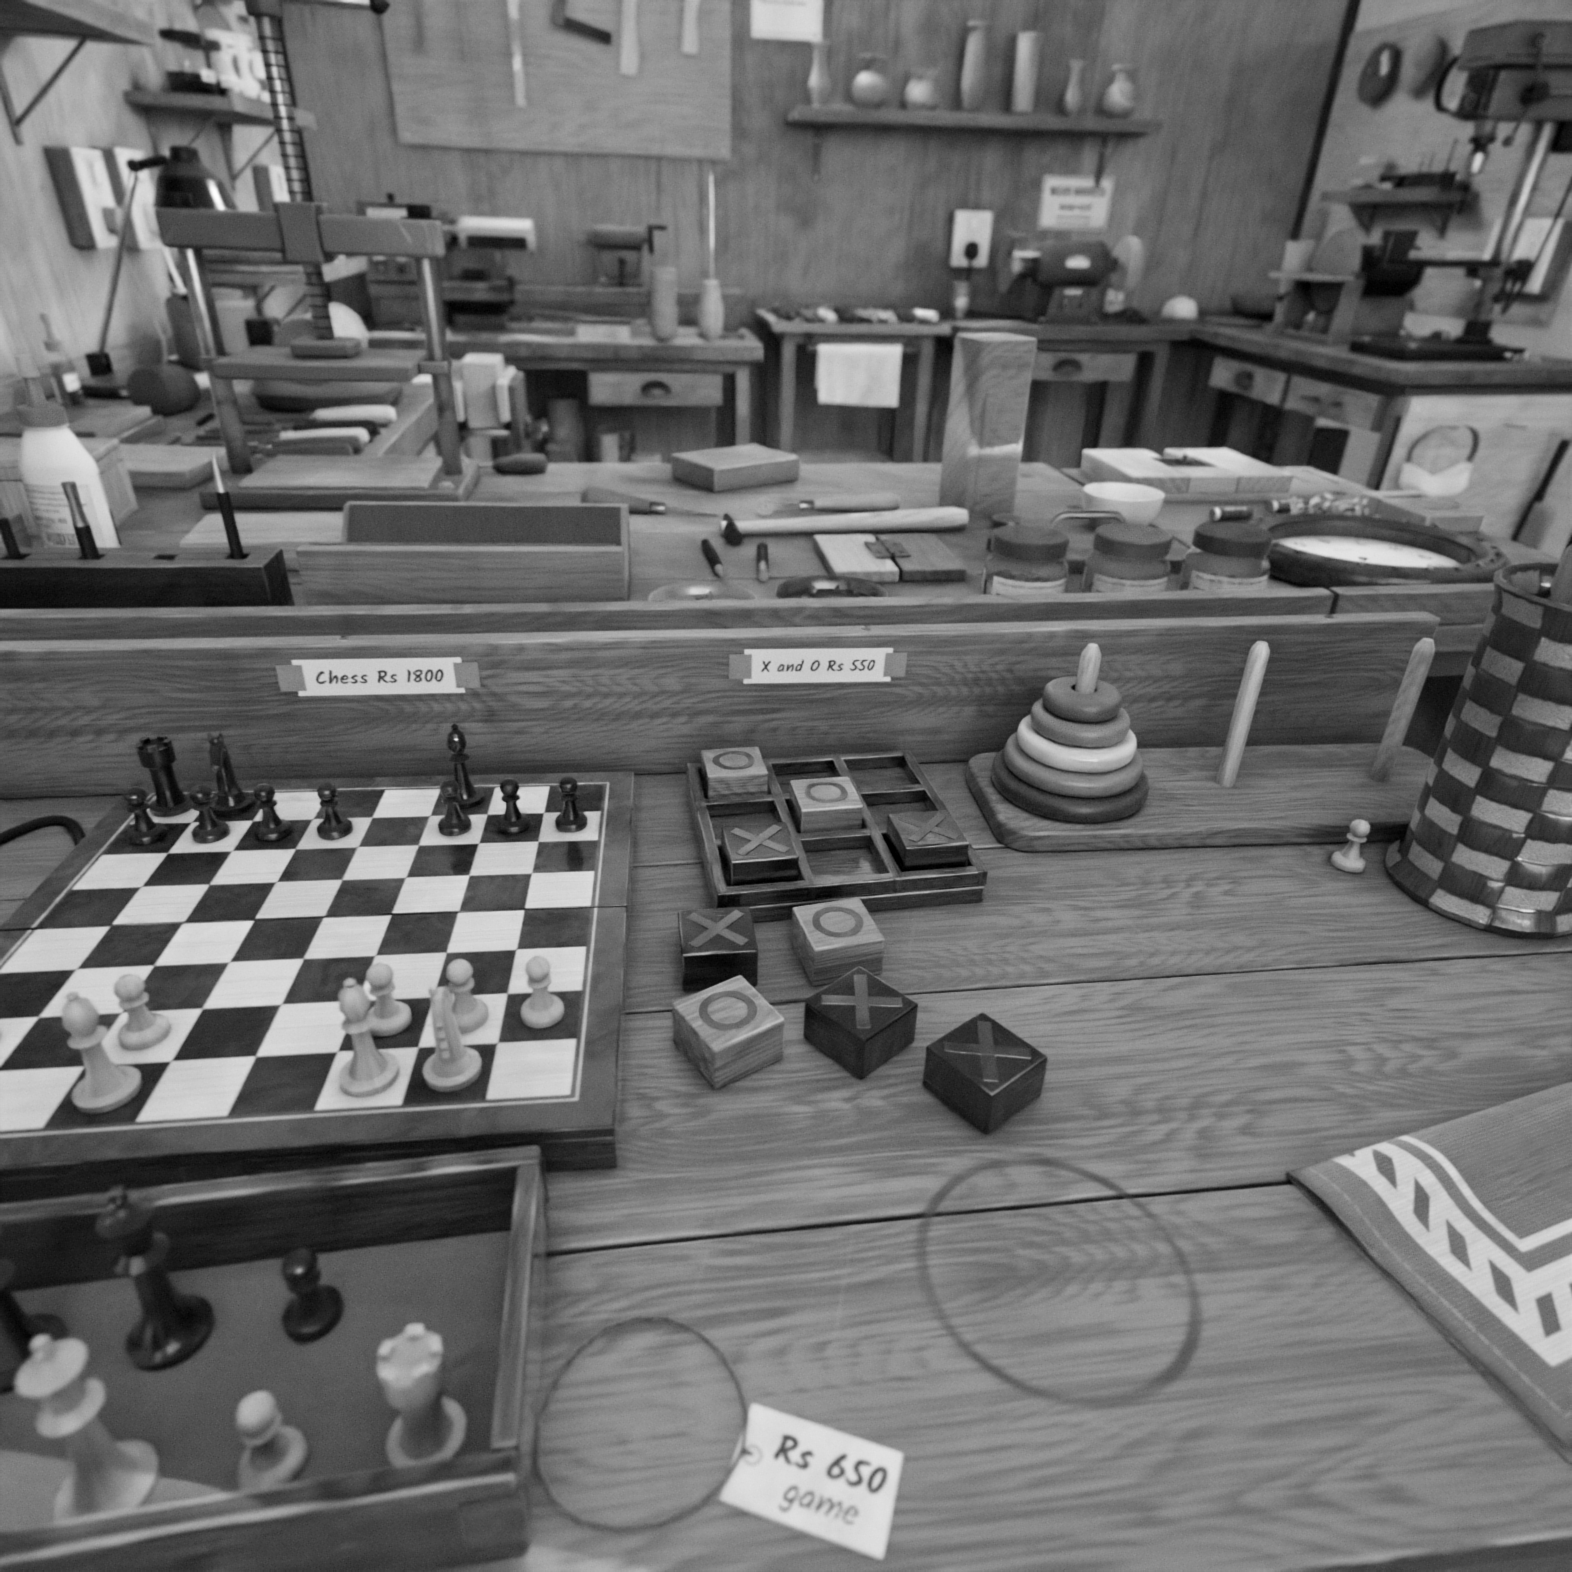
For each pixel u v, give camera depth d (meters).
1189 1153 0.441
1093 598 0.832
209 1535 0.276
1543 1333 0.374
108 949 0.502
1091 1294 0.382
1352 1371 0.361
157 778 0.602
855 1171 0.427
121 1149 0.398
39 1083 0.427
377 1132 0.408
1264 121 3.510
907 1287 0.382
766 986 0.527
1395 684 0.769
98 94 2.000
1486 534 1.150
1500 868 0.574
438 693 0.672
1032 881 0.618
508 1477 0.286
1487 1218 0.415
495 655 0.665
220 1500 0.279
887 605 0.809
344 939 0.513
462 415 2.088
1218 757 0.733
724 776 0.648
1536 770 0.547
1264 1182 0.431
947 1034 0.465
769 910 0.571
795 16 3.195
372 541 0.889
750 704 0.706
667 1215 0.406
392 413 1.642
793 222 3.455
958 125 3.209
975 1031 0.467
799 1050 0.488
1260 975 0.547
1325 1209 0.417
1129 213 3.584
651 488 1.247
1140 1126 0.453
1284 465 3.440
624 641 0.672
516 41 3.097
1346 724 0.780
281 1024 0.459
